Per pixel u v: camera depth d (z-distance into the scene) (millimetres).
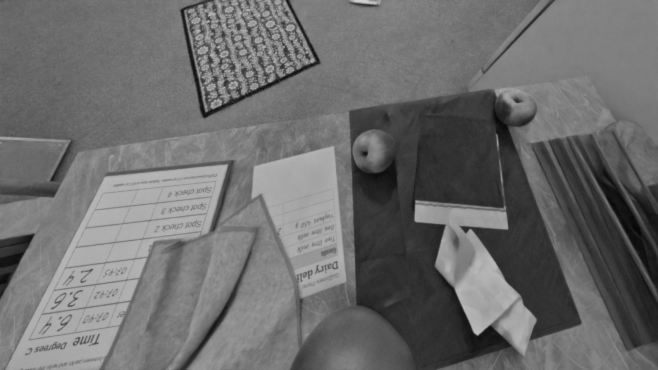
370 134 266
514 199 295
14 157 924
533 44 646
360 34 1506
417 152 314
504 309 208
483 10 1673
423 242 267
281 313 222
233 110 1211
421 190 291
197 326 199
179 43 1401
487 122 343
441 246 252
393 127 333
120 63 1314
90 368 206
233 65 1343
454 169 306
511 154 322
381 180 298
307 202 280
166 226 259
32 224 330
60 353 209
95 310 224
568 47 521
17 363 205
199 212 267
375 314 208
